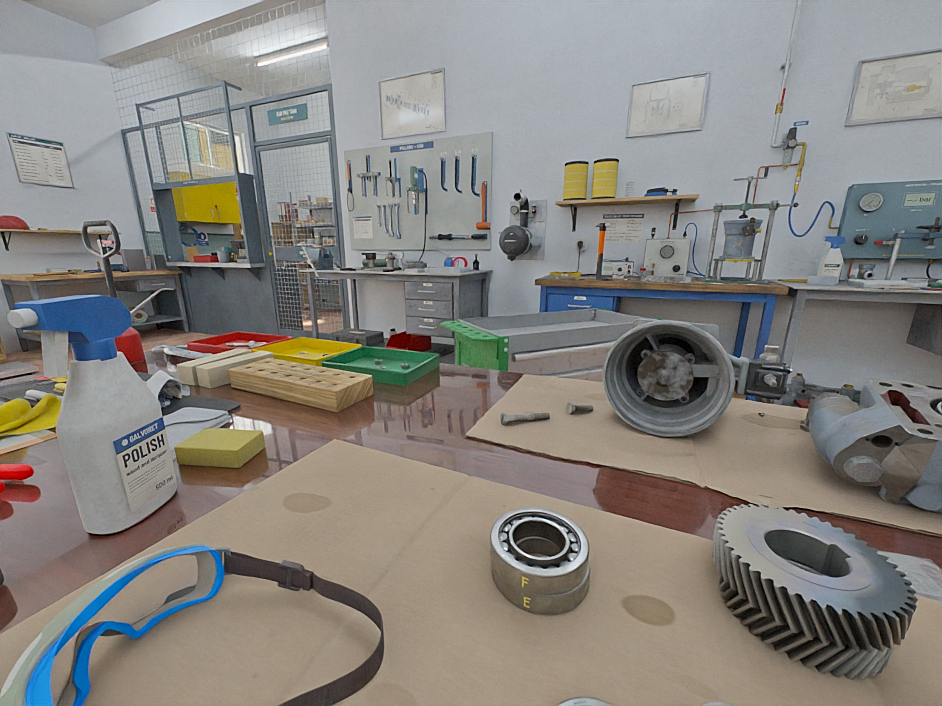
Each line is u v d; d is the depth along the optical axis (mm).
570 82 2684
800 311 2006
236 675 268
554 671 270
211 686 261
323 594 323
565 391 826
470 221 3187
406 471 514
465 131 3054
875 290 1840
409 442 616
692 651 284
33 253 4187
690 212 2562
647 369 647
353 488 478
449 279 2746
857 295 1904
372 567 359
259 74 5582
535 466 548
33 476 525
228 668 273
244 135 6165
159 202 4570
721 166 2454
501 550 328
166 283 4791
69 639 239
